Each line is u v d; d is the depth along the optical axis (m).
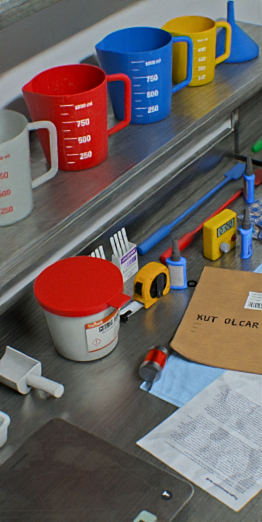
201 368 1.538
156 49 1.428
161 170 1.908
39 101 1.333
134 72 1.445
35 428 1.451
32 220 1.291
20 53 1.438
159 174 1.906
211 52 1.590
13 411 1.486
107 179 1.370
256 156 2.115
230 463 1.360
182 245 1.810
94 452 1.365
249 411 1.445
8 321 1.596
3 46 1.401
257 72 1.652
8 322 1.596
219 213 1.779
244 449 1.381
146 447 1.400
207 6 1.855
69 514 1.269
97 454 1.362
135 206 1.825
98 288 1.523
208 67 1.603
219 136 2.041
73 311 1.479
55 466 1.347
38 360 1.586
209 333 1.603
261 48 1.745
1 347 1.602
